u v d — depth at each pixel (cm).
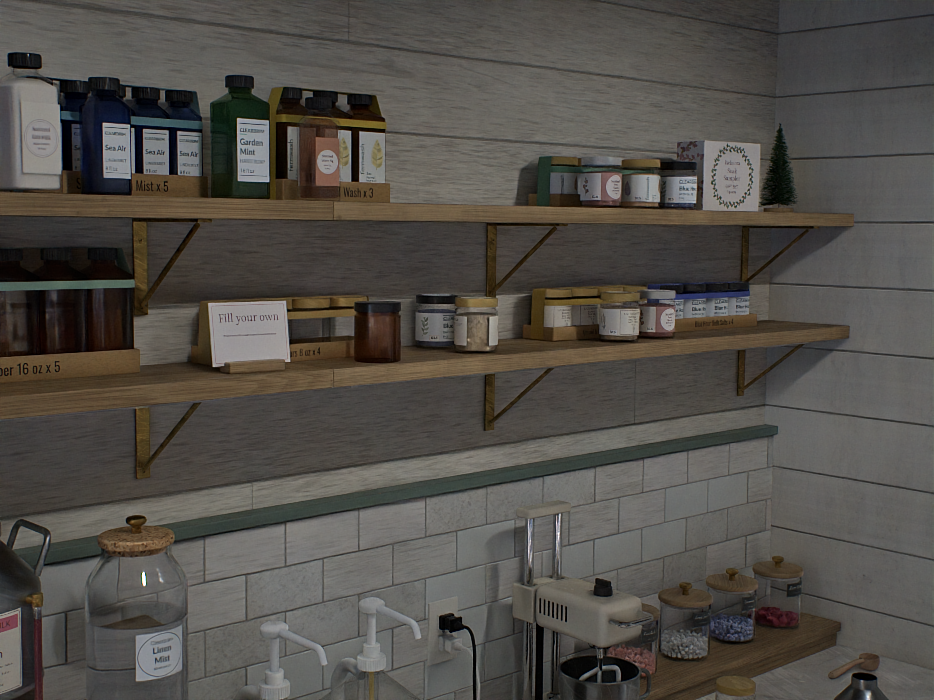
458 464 237.7
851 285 284.8
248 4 200.0
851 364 285.9
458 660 238.0
